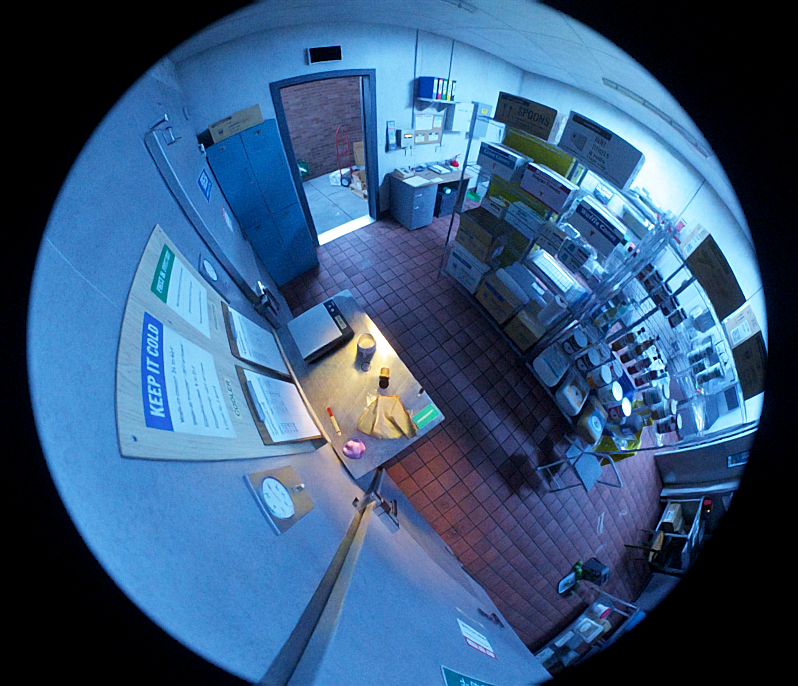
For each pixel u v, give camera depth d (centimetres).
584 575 82.7
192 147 46.8
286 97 184.2
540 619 65.6
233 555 12.7
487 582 107.0
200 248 52.0
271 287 162.5
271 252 191.3
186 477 15.2
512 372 197.1
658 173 77.2
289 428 52.1
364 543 37.6
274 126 92.7
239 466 27.4
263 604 9.2
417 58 93.6
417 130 187.3
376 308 224.3
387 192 257.8
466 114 174.5
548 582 94.2
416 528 92.5
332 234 276.8
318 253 260.4
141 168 15.7
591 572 77.1
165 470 12.6
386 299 229.3
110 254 11.3
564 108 127.1
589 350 125.8
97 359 8.1
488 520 138.2
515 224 142.5
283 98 183.0
